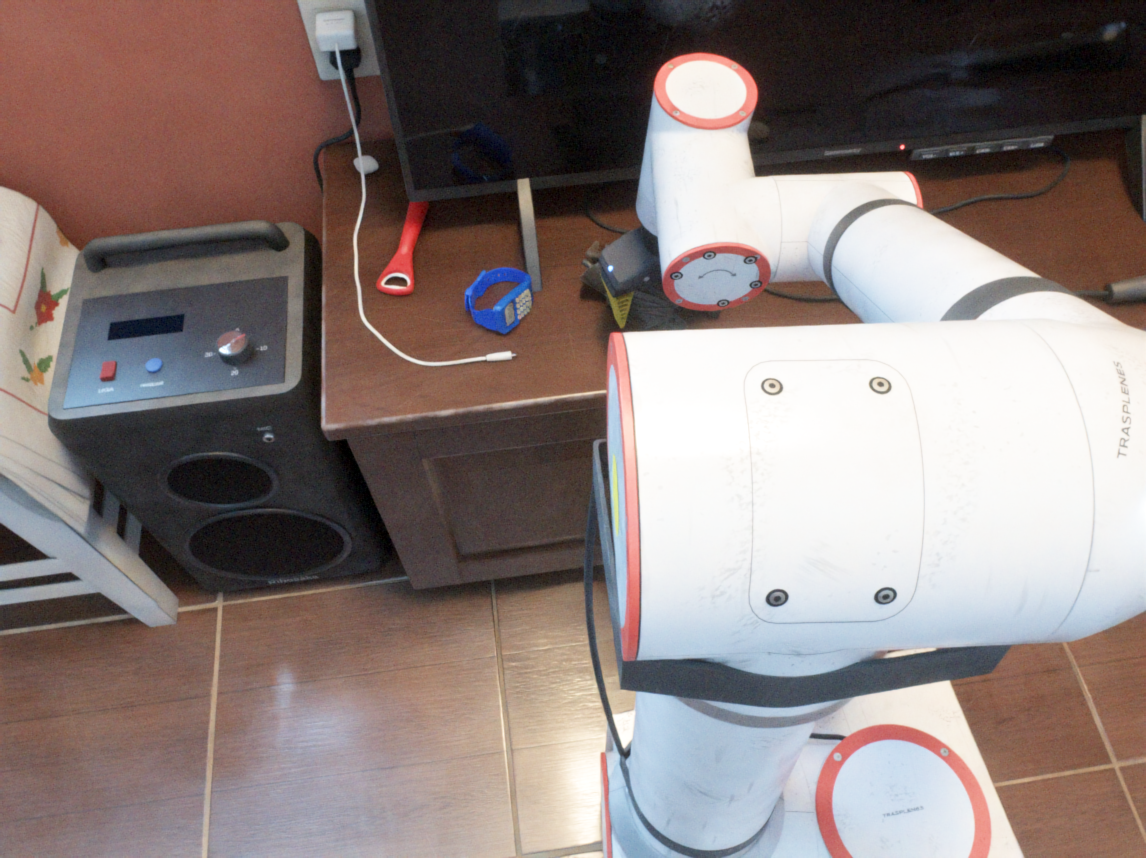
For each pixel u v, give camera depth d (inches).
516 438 39.22
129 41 39.02
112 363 39.39
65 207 46.23
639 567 10.68
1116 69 37.67
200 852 47.93
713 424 10.74
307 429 40.75
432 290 39.27
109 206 46.59
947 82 37.07
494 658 53.20
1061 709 51.29
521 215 38.65
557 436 39.56
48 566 46.92
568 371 36.99
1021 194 41.61
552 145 37.07
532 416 37.87
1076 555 10.71
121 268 42.47
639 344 11.76
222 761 50.32
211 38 39.46
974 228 40.83
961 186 42.20
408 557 48.18
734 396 10.93
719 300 27.01
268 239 42.11
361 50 40.55
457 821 48.61
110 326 40.59
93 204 46.33
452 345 37.73
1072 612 11.20
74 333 40.51
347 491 46.51
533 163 37.75
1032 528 10.61
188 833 48.42
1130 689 51.82
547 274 39.67
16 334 40.55
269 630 54.22
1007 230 40.75
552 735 50.91
